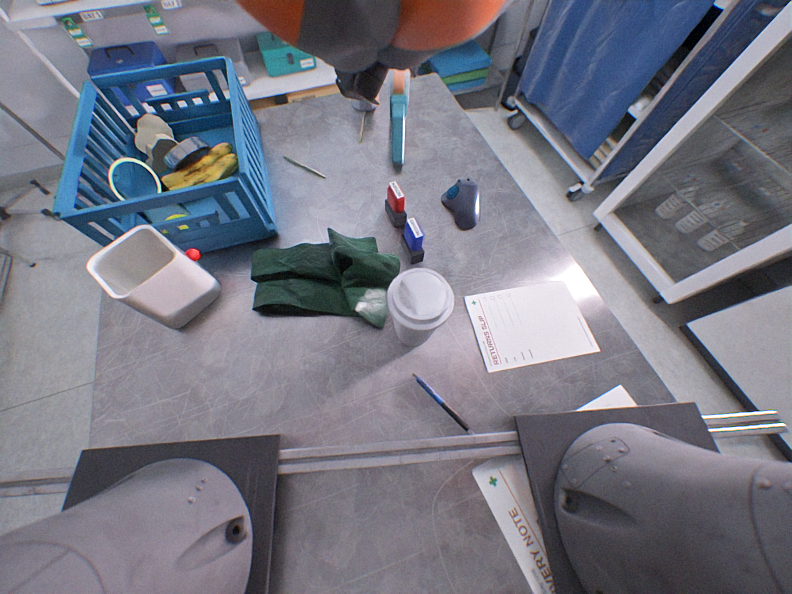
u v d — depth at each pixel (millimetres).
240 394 490
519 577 390
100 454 420
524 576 390
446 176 709
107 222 481
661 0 1172
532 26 2188
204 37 1638
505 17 2072
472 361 514
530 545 403
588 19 1441
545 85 1794
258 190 580
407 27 270
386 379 501
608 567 321
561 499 386
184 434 464
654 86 1398
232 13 1594
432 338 533
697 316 1566
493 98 2397
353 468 444
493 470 442
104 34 1503
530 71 1846
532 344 527
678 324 1546
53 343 1500
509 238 629
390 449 428
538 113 1997
